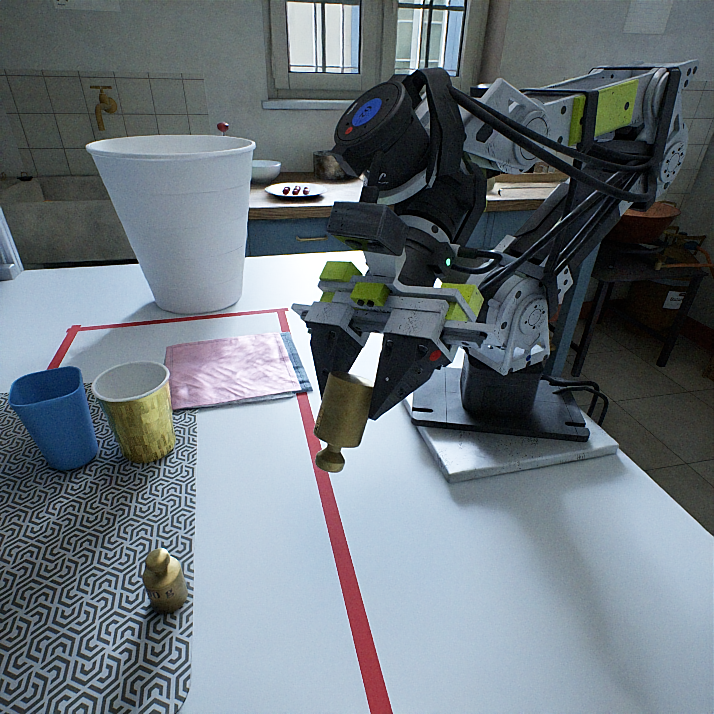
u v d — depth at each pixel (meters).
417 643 0.362
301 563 0.419
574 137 0.412
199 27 1.707
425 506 0.478
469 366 0.551
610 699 0.331
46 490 0.484
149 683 0.332
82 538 0.435
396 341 0.339
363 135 0.325
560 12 1.937
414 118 0.336
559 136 0.408
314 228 1.582
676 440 1.851
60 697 0.324
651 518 0.471
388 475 0.515
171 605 0.371
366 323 0.382
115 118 1.786
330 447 0.362
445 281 2.474
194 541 0.434
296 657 0.351
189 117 1.836
